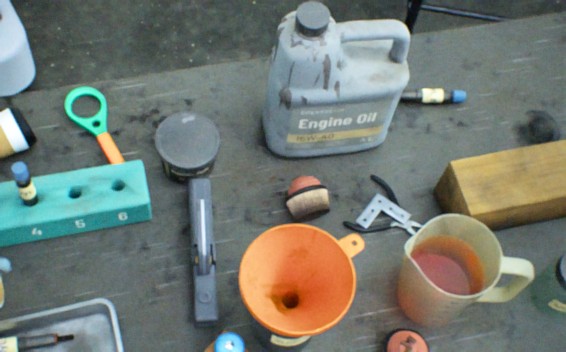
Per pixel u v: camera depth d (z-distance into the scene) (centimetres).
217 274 122.0
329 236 105.4
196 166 121.7
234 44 245.7
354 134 127.2
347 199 129.3
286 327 102.5
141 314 118.3
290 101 116.9
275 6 253.2
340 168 131.7
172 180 127.9
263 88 137.1
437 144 135.2
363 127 125.8
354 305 121.7
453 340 120.6
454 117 137.8
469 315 122.6
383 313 121.5
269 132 128.5
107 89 134.4
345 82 115.7
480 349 120.4
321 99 116.5
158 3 249.9
